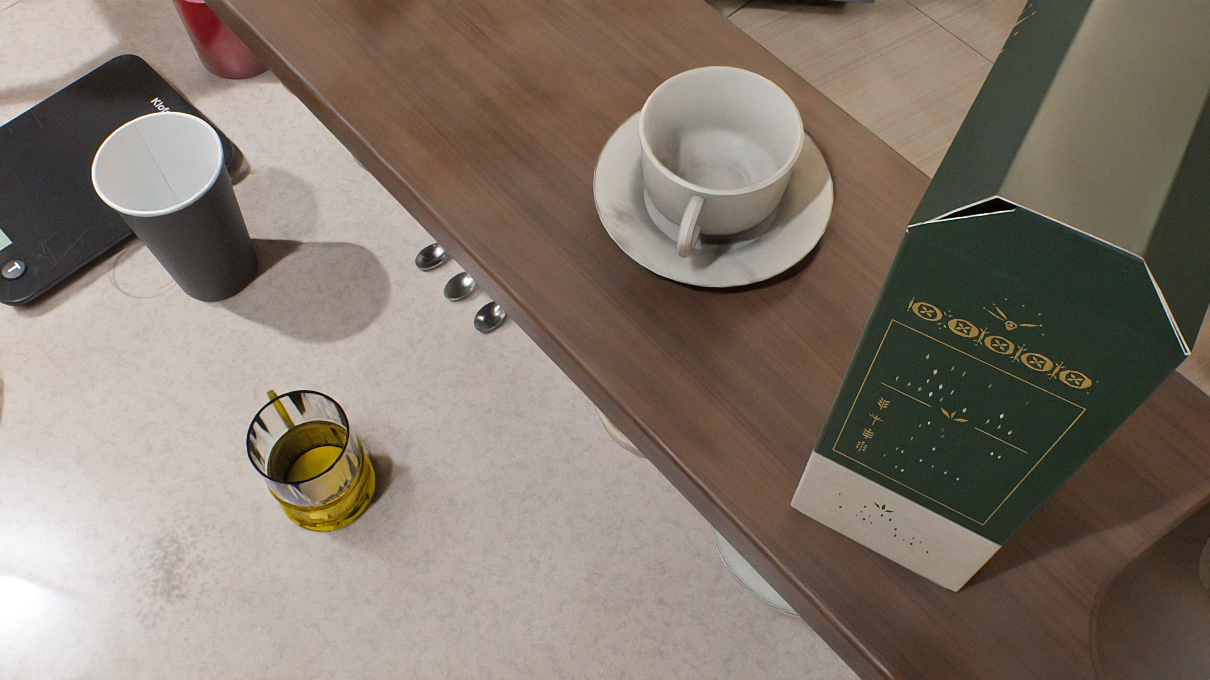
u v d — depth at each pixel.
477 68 0.731
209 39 0.950
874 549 0.567
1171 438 0.600
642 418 0.607
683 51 0.737
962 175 0.354
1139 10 0.364
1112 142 0.338
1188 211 0.337
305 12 0.756
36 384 0.847
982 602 0.556
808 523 0.577
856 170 0.689
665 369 0.621
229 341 0.865
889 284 0.386
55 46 1.016
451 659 0.745
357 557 0.780
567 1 0.760
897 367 0.424
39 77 0.998
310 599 0.766
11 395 0.843
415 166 0.691
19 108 0.981
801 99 0.717
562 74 0.728
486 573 0.774
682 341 0.630
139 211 0.755
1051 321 0.357
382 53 0.737
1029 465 0.430
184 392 0.844
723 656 0.746
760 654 0.746
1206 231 0.345
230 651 0.748
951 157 0.369
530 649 0.748
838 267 0.654
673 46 0.739
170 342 0.865
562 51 0.738
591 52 0.737
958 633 0.549
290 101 0.984
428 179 0.686
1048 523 0.576
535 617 0.759
